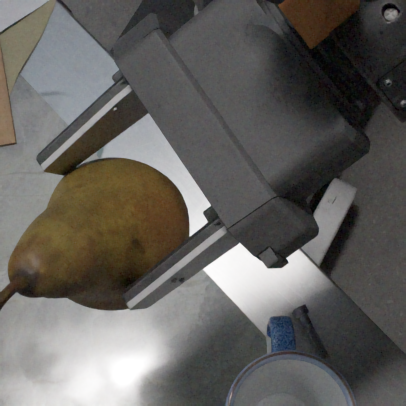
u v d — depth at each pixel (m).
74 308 0.758
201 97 0.370
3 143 0.802
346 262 1.711
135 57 0.382
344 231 1.731
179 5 1.694
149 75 0.379
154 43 0.379
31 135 0.809
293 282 0.770
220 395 0.736
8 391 0.735
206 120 0.369
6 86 0.820
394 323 1.674
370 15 0.334
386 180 1.767
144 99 0.379
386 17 0.336
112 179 0.410
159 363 0.744
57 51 0.839
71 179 0.417
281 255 0.380
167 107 0.375
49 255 0.349
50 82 0.828
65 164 0.422
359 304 1.684
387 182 1.766
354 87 0.359
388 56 0.338
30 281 0.345
